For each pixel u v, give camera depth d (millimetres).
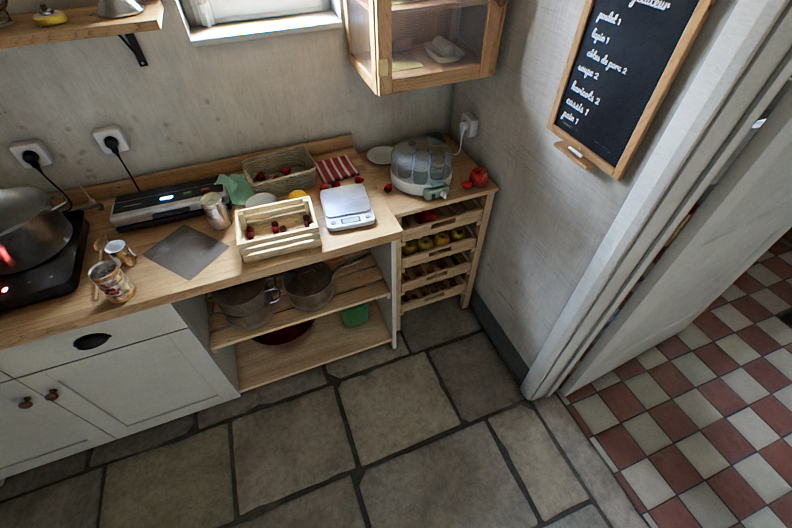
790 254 2382
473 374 1868
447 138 1780
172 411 1597
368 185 1471
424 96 1639
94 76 1181
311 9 1357
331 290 1567
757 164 844
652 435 1662
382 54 1114
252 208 1253
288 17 1335
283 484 1552
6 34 902
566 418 1717
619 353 1681
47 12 934
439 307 2145
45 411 1313
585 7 921
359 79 1486
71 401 1325
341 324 1944
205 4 1216
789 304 2126
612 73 909
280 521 1468
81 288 1139
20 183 1312
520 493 1520
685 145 795
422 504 1500
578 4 958
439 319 2090
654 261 2357
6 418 1280
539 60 1135
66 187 1375
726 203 929
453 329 2044
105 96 1227
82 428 1454
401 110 1646
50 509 1504
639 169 924
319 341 1878
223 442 1666
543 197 1289
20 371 1150
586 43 954
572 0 972
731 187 884
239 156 1515
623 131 924
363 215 1317
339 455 1624
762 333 2001
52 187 1358
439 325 2063
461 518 1467
